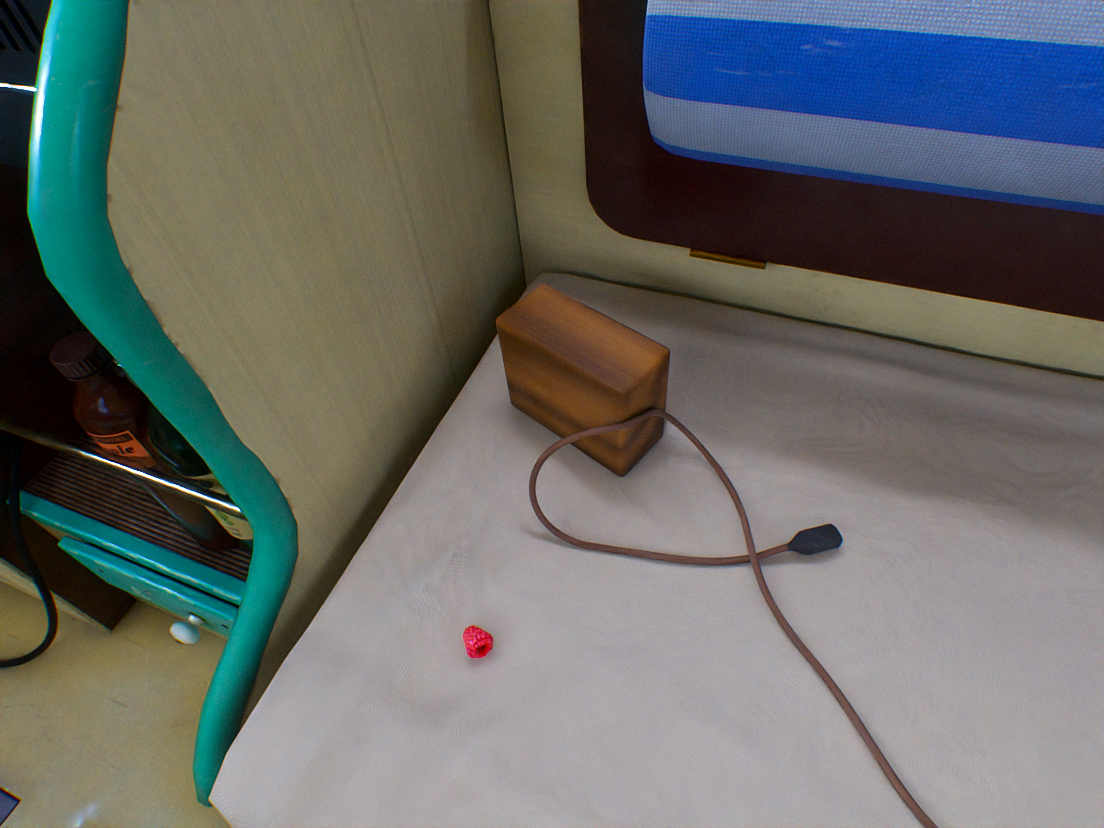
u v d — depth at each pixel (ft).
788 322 1.784
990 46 0.941
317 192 1.169
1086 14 0.890
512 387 1.586
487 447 1.581
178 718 2.962
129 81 0.817
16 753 2.912
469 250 1.751
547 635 1.267
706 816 1.062
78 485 2.647
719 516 1.421
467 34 1.489
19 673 3.148
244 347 1.099
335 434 1.397
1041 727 1.115
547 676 1.220
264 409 1.180
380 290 1.420
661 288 1.954
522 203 1.919
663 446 1.552
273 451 1.229
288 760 1.153
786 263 1.680
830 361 1.665
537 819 1.062
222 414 1.090
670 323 1.790
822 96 1.064
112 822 2.712
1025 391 1.566
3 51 1.023
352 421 1.443
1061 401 1.532
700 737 1.131
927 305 1.667
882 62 1.001
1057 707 1.133
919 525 1.380
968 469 1.458
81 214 0.797
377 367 1.482
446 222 1.606
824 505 1.420
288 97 1.056
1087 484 1.410
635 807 1.079
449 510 1.472
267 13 0.980
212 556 2.394
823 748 1.118
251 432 1.163
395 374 1.560
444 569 1.337
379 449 1.576
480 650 1.247
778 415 1.595
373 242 1.356
